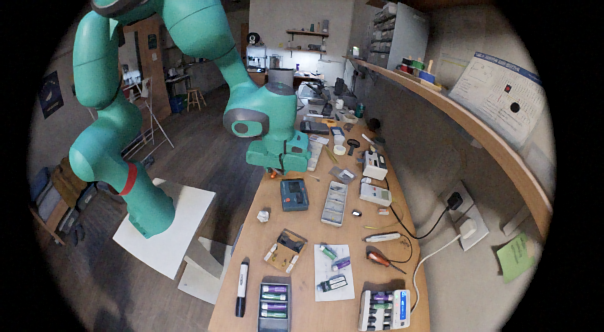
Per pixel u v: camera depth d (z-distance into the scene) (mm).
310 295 306
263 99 333
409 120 593
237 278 323
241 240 401
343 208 490
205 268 707
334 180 597
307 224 455
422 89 224
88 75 106
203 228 1167
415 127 546
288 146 436
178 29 166
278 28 2040
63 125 742
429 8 279
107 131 204
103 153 194
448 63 306
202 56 247
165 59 2574
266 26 2030
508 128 95
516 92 68
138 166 321
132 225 402
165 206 434
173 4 127
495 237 142
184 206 507
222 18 194
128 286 633
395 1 362
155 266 328
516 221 95
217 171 1673
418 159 515
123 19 100
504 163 69
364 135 859
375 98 1021
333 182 571
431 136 442
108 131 206
